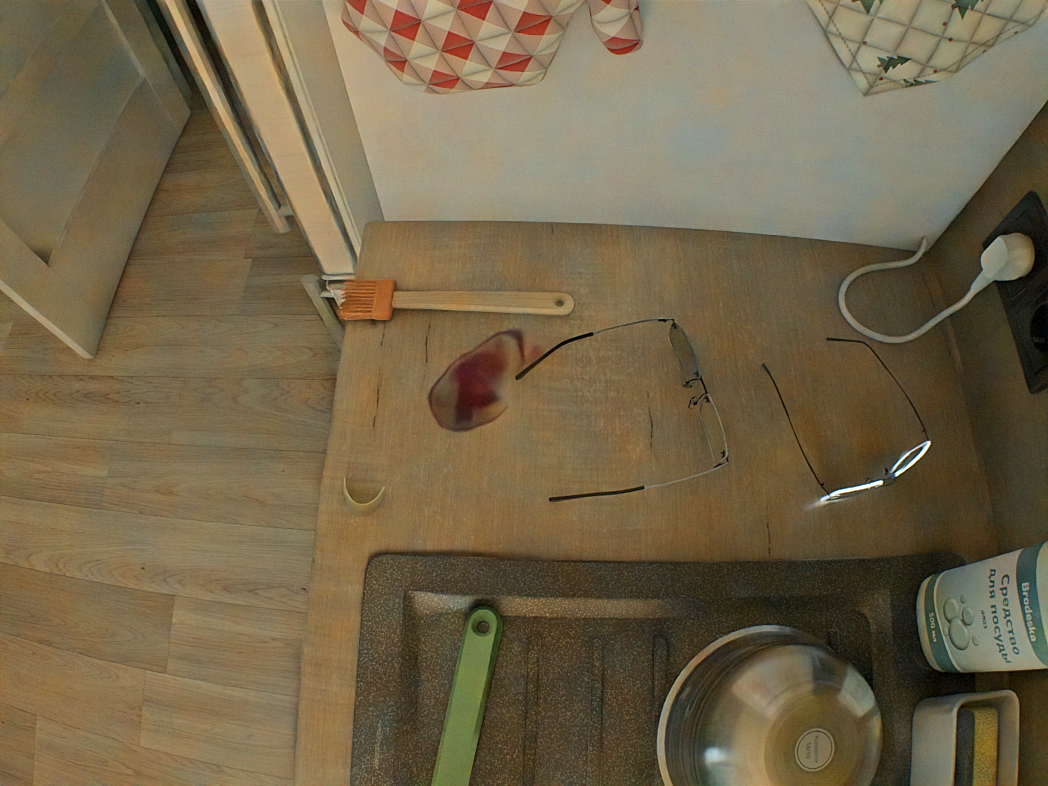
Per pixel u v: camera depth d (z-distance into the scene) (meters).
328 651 0.436
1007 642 0.306
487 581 0.446
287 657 1.264
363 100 0.445
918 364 0.513
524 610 0.446
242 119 1.924
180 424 1.486
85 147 1.431
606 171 0.512
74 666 1.243
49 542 1.366
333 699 0.422
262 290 1.634
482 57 0.353
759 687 0.349
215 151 1.867
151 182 1.772
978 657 0.337
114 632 1.280
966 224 0.488
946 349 0.518
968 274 0.491
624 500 0.475
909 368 0.511
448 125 0.470
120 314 1.628
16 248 1.204
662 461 0.486
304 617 1.299
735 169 0.494
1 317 1.655
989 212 0.451
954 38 0.297
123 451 1.461
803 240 0.568
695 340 0.527
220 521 1.387
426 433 0.501
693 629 0.437
